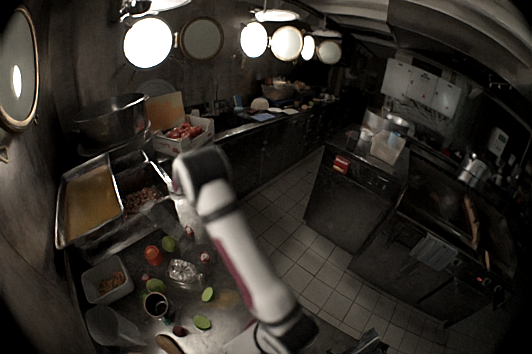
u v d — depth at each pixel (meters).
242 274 0.208
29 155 0.261
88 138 0.686
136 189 0.797
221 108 1.976
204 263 0.594
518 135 0.979
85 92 0.835
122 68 1.001
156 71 1.247
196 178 0.212
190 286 0.509
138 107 0.881
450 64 1.181
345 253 1.616
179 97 1.472
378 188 1.155
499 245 0.514
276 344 0.191
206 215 0.216
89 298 0.288
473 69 0.907
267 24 1.836
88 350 0.127
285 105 2.276
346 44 2.740
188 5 1.101
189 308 0.443
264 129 1.808
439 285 0.758
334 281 1.366
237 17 1.518
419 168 1.328
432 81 2.065
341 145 1.288
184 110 1.635
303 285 1.337
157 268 0.533
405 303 1.081
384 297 1.180
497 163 1.504
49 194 0.378
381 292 1.228
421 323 0.853
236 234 0.217
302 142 2.606
